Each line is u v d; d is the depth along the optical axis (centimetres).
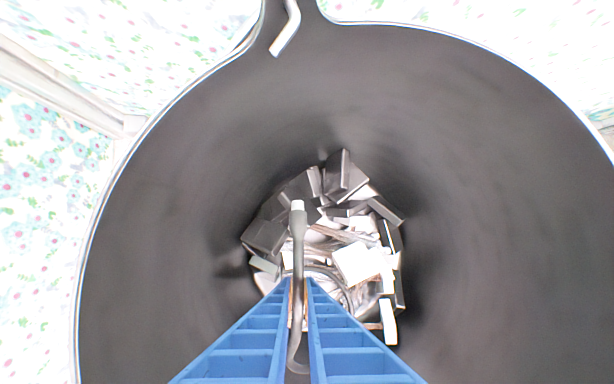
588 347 15.1
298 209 14.9
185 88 12.0
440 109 18.5
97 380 10.5
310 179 27.6
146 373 13.0
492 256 21.6
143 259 13.9
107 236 11.3
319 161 31.7
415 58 15.6
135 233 13.1
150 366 13.3
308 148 27.2
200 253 20.0
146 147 11.8
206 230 20.6
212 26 17.7
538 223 17.9
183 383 5.1
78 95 24.4
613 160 13.5
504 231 20.3
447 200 25.0
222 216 23.1
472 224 23.1
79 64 21.3
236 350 6.3
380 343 6.7
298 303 13.1
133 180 12.0
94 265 10.8
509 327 19.2
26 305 21.2
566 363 15.7
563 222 16.5
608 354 14.2
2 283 19.5
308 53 14.7
